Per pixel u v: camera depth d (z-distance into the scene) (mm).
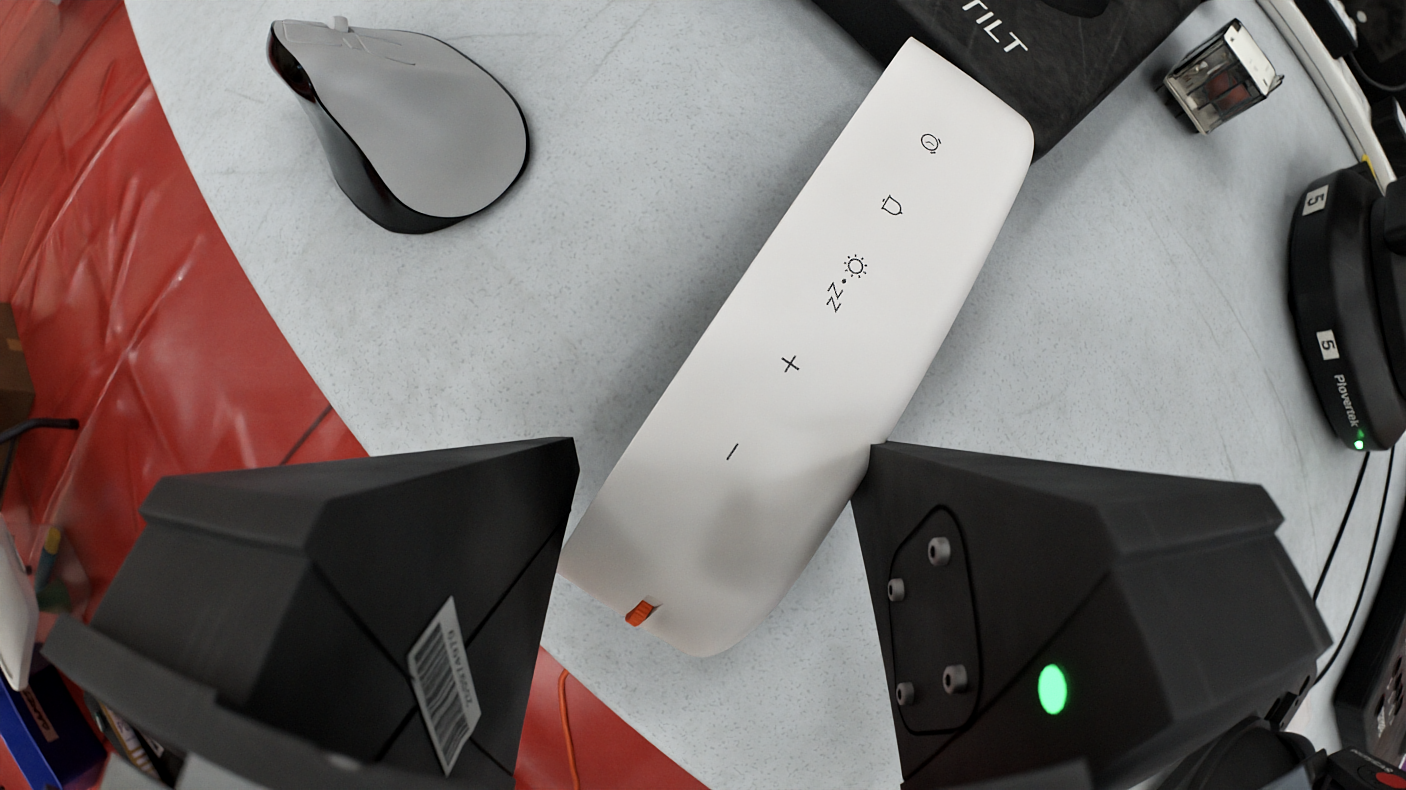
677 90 192
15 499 803
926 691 72
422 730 52
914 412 187
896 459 94
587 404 183
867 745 178
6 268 846
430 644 56
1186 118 207
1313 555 194
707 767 175
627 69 192
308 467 58
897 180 116
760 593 109
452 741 58
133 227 888
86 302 866
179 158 905
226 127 183
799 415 111
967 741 57
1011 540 53
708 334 111
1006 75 155
